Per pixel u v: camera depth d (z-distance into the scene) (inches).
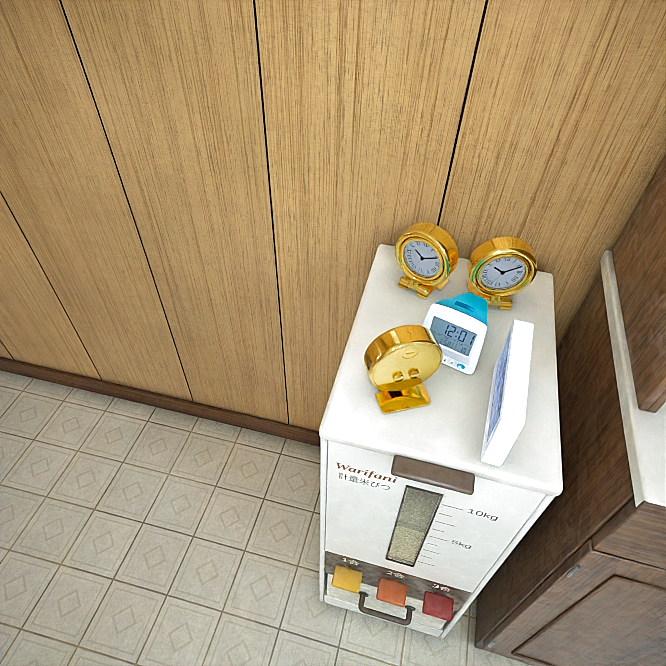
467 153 31.86
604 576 29.51
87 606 50.66
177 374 59.84
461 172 32.84
